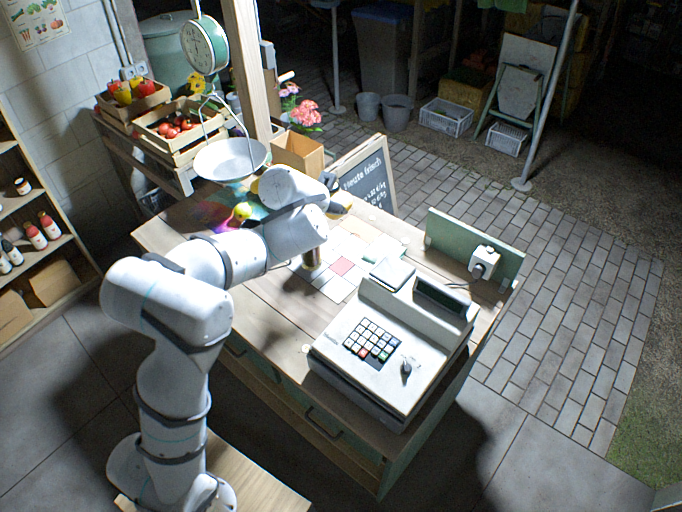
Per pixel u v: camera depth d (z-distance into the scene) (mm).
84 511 1498
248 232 799
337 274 1285
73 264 2417
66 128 2081
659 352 1972
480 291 1225
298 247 866
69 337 2148
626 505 1455
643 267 2407
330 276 1280
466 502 1551
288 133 1497
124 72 2146
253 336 1136
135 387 545
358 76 4435
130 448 669
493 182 3035
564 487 1551
